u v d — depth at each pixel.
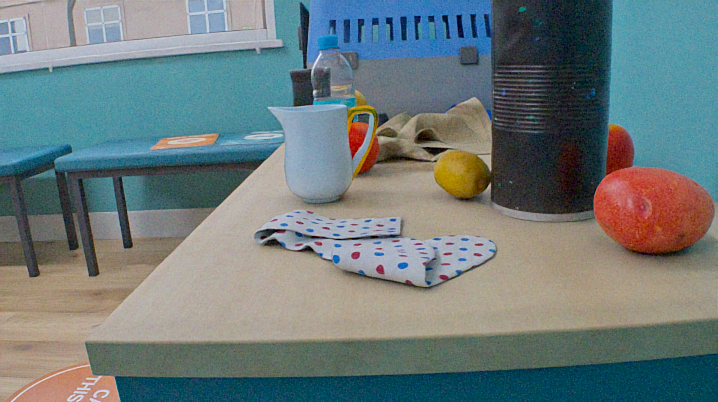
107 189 2.266
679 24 0.528
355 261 0.343
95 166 1.741
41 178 2.262
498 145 0.453
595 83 0.409
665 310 0.276
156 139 2.043
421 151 0.706
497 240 0.400
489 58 1.129
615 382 0.280
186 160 1.726
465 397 0.284
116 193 2.114
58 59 2.102
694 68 0.508
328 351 0.274
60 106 2.176
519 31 0.410
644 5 0.600
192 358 0.278
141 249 2.160
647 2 0.592
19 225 1.845
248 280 0.351
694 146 0.518
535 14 0.398
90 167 1.743
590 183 0.430
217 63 2.113
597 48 0.402
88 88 2.153
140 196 2.269
